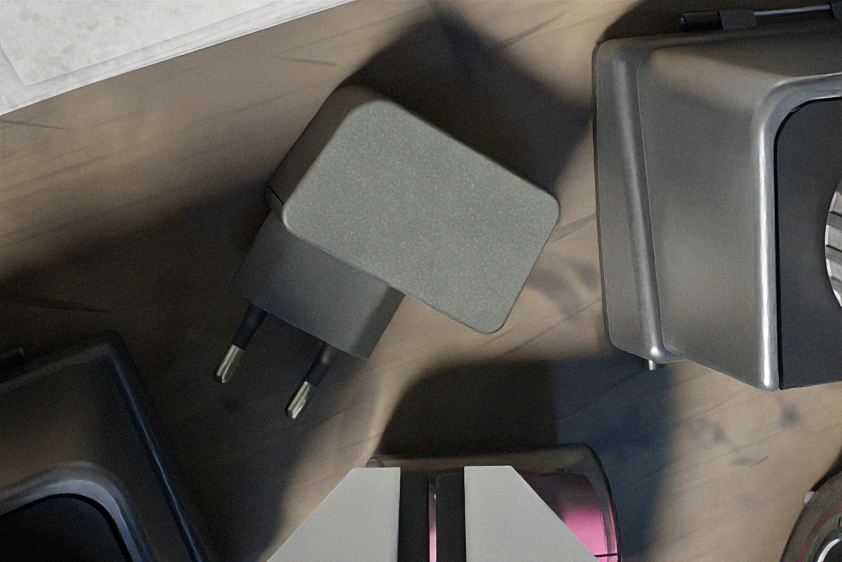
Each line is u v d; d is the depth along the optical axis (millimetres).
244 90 421
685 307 416
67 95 410
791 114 373
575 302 454
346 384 442
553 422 459
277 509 443
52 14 384
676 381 466
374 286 418
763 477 479
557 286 452
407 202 408
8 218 412
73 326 421
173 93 417
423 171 408
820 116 375
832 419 481
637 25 444
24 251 414
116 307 423
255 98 422
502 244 416
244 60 420
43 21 384
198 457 435
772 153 372
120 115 414
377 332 424
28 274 416
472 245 414
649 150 424
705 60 405
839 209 374
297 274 412
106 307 422
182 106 418
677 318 421
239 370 434
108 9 387
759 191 373
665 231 421
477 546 127
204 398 433
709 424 471
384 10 426
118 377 406
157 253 423
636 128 427
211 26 396
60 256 417
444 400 450
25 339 418
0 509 342
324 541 128
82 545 349
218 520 440
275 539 445
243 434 437
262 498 442
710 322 403
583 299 455
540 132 443
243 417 436
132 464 374
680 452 471
